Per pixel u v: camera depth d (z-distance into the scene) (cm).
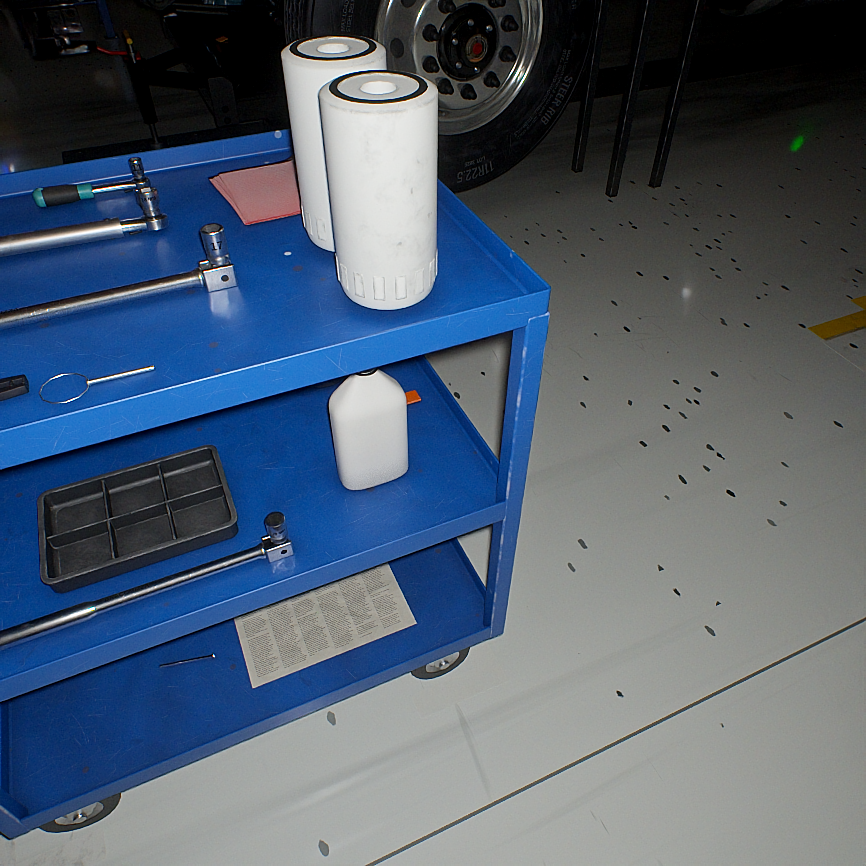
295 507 98.7
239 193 93.8
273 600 88.2
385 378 91.1
